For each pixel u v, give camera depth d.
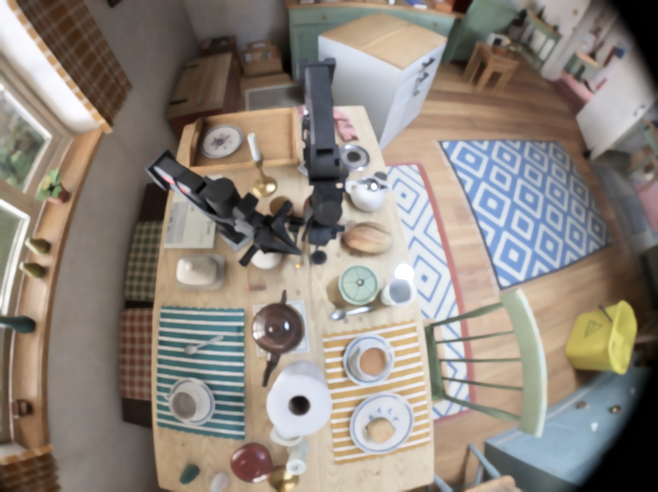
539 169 1.648
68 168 0.856
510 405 0.961
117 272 1.041
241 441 0.534
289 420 0.380
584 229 1.344
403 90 1.330
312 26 1.779
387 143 1.841
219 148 0.951
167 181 0.670
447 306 1.303
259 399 0.587
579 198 1.473
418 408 0.527
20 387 0.471
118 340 0.957
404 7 1.531
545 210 1.475
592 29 1.824
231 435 0.541
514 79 2.280
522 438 0.738
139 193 1.288
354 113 0.999
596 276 1.159
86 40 0.652
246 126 1.002
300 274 0.731
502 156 1.735
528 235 1.412
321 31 1.823
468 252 1.432
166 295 0.733
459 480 0.815
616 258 1.162
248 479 0.422
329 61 0.467
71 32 0.575
